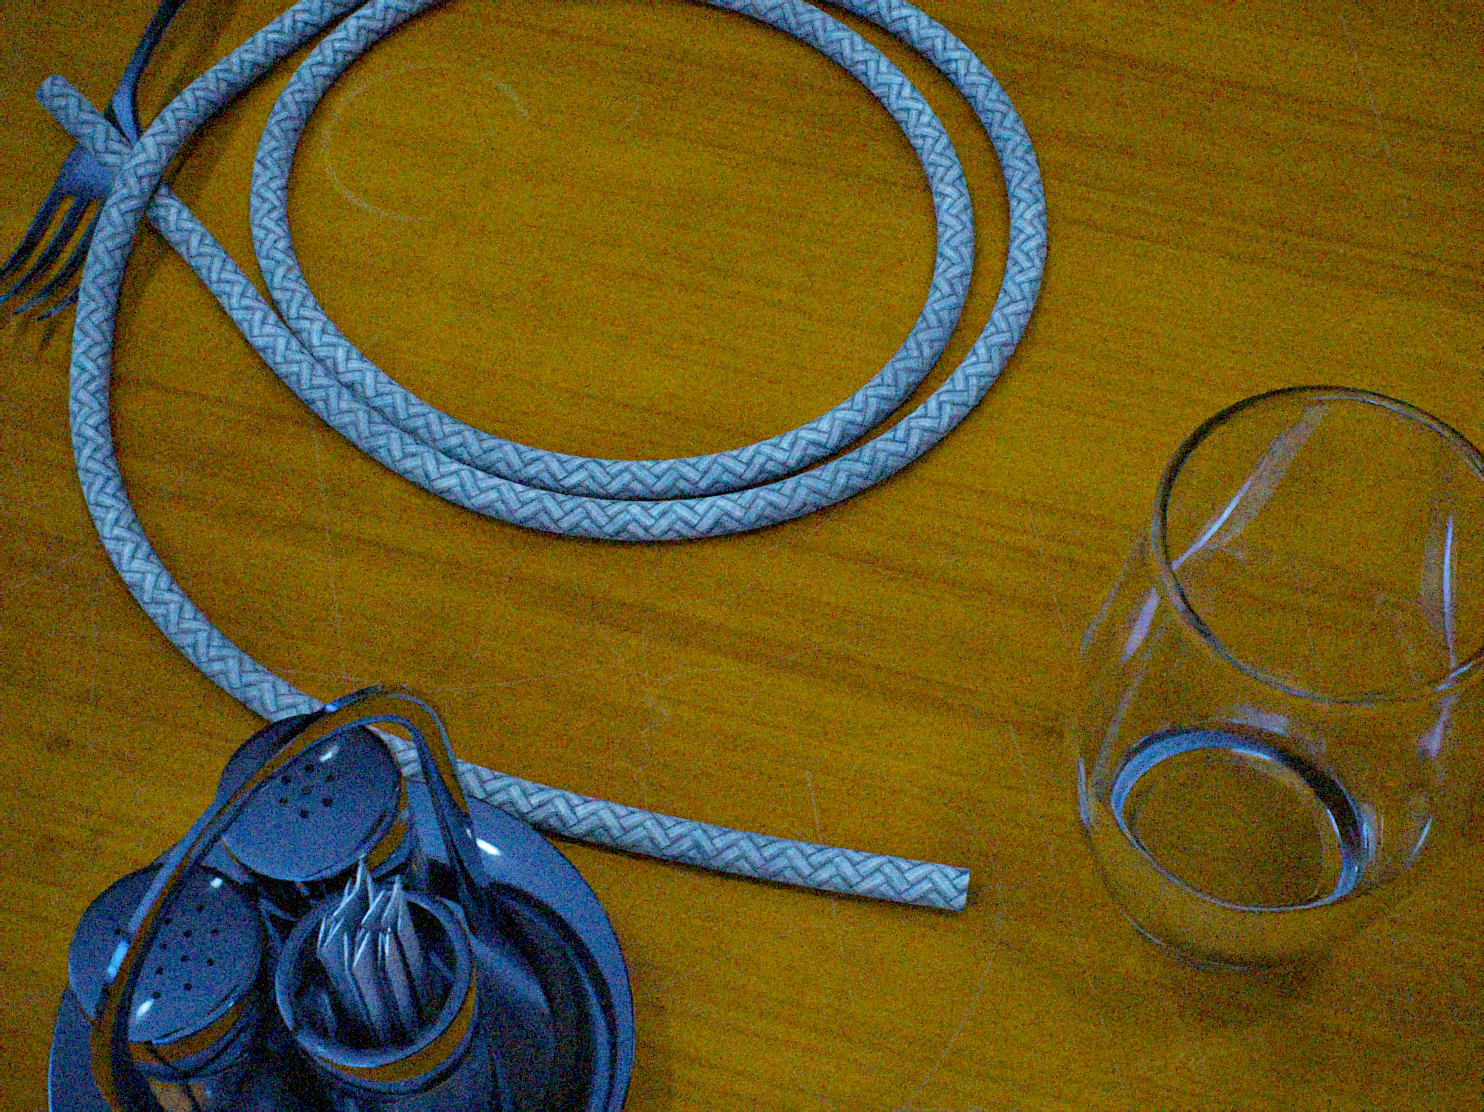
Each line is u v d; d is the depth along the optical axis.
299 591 0.550
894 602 0.549
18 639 0.544
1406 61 0.637
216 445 0.572
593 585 0.551
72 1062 0.470
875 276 0.599
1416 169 0.617
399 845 0.430
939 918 0.508
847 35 0.629
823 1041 0.494
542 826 0.514
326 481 0.566
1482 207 0.610
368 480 0.566
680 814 0.521
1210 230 0.606
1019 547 0.557
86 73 0.635
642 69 0.635
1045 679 0.538
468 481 0.555
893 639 0.544
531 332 0.589
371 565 0.554
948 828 0.519
